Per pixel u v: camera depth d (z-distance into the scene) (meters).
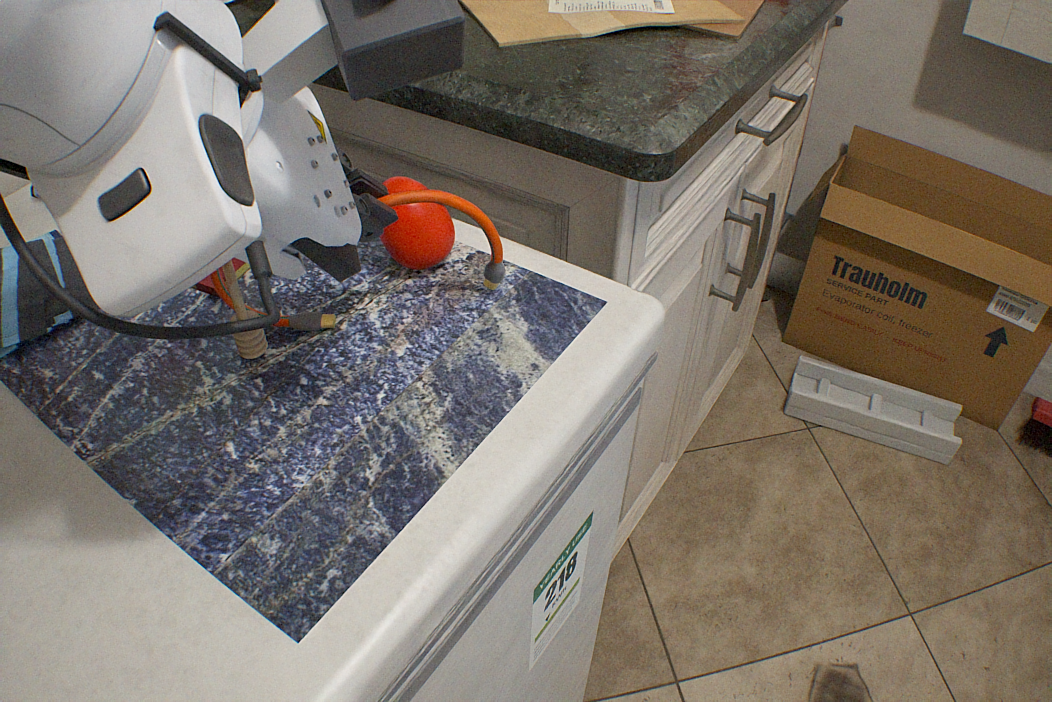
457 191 0.737
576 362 0.468
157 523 0.374
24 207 0.609
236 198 0.227
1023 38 1.068
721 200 0.905
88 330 0.486
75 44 0.184
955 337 1.453
